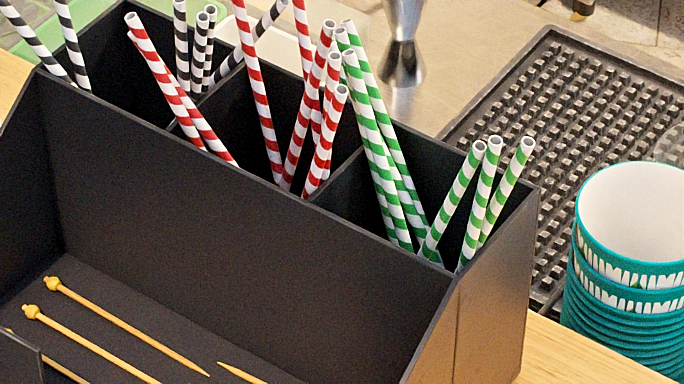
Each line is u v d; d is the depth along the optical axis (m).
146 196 0.968
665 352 1.061
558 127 1.418
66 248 1.044
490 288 0.900
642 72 1.463
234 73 0.961
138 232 0.992
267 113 0.962
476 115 1.429
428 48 1.492
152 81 1.031
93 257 1.032
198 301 0.996
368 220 0.961
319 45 0.885
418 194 0.956
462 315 0.883
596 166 1.391
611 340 1.058
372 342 0.927
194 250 0.971
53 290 1.022
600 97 1.445
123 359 0.992
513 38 1.502
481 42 1.498
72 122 0.969
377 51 1.489
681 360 1.080
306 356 0.967
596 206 1.072
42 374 0.934
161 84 0.915
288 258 0.927
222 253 0.958
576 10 2.955
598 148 1.396
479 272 0.879
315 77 0.900
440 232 0.871
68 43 0.962
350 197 0.931
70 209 1.018
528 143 0.829
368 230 0.966
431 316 0.888
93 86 1.012
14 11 0.934
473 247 0.867
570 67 1.462
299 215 0.902
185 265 0.984
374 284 0.899
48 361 0.985
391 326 0.910
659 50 2.902
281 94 0.973
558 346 1.006
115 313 1.015
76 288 1.027
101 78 1.016
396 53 1.447
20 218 1.005
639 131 1.410
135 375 0.984
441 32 1.506
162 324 1.009
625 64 1.469
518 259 0.917
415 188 0.954
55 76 0.959
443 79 1.466
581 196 1.050
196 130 0.938
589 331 1.064
